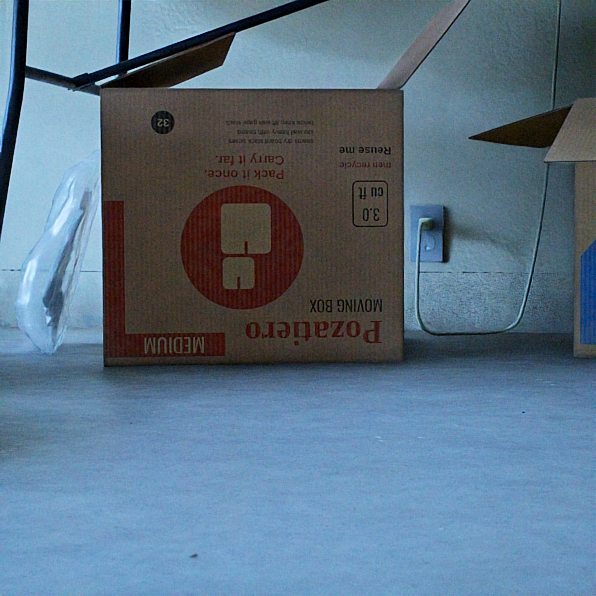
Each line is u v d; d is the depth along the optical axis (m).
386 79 2.537
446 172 2.784
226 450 1.354
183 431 1.479
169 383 1.922
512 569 0.885
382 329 2.186
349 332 2.181
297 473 1.228
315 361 2.179
